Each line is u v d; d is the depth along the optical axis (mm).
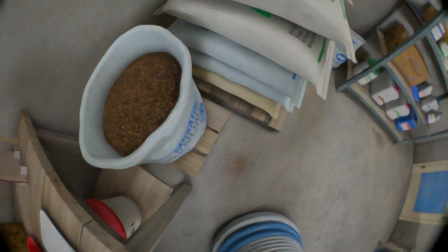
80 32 303
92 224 153
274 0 262
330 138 949
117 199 529
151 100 360
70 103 392
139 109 354
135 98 357
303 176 884
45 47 199
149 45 372
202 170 883
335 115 993
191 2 376
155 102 367
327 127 968
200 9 375
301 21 277
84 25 302
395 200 777
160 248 733
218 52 518
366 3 507
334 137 951
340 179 875
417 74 356
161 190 634
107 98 370
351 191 848
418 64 308
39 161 149
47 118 295
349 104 1023
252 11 345
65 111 377
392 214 730
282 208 832
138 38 333
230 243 613
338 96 1034
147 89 373
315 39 347
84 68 398
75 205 158
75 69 358
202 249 750
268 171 889
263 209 831
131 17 479
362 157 915
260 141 933
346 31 239
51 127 323
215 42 495
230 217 816
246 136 938
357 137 956
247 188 863
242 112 925
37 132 232
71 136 418
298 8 250
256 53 475
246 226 677
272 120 844
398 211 724
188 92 301
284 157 913
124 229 386
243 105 859
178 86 377
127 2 408
